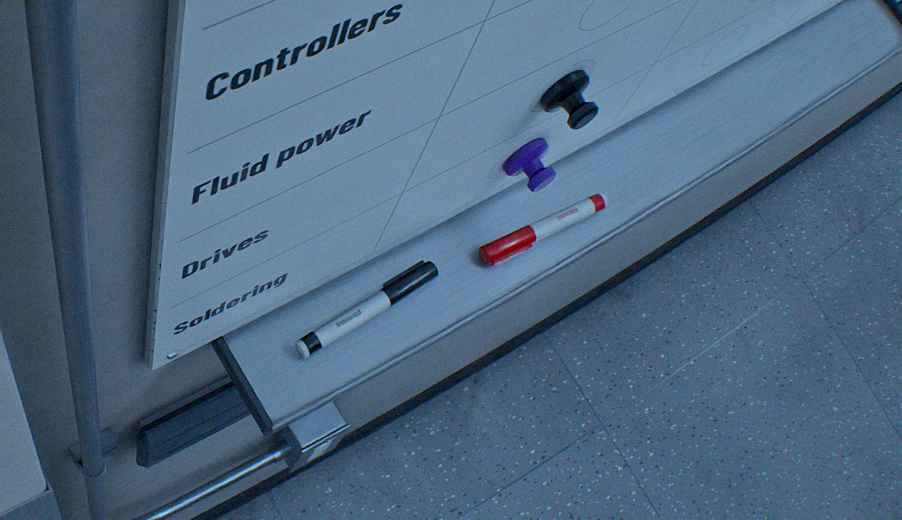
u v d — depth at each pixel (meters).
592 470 1.913
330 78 0.564
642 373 2.005
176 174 0.567
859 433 1.970
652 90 0.935
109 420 0.958
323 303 0.895
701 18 0.831
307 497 1.864
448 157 0.779
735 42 0.960
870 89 2.003
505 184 0.928
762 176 2.069
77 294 0.578
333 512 1.855
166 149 0.543
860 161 2.271
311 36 0.514
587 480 1.904
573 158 0.974
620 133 0.990
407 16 0.549
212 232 0.663
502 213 0.943
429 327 0.891
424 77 0.629
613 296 2.073
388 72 0.596
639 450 1.935
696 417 1.970
